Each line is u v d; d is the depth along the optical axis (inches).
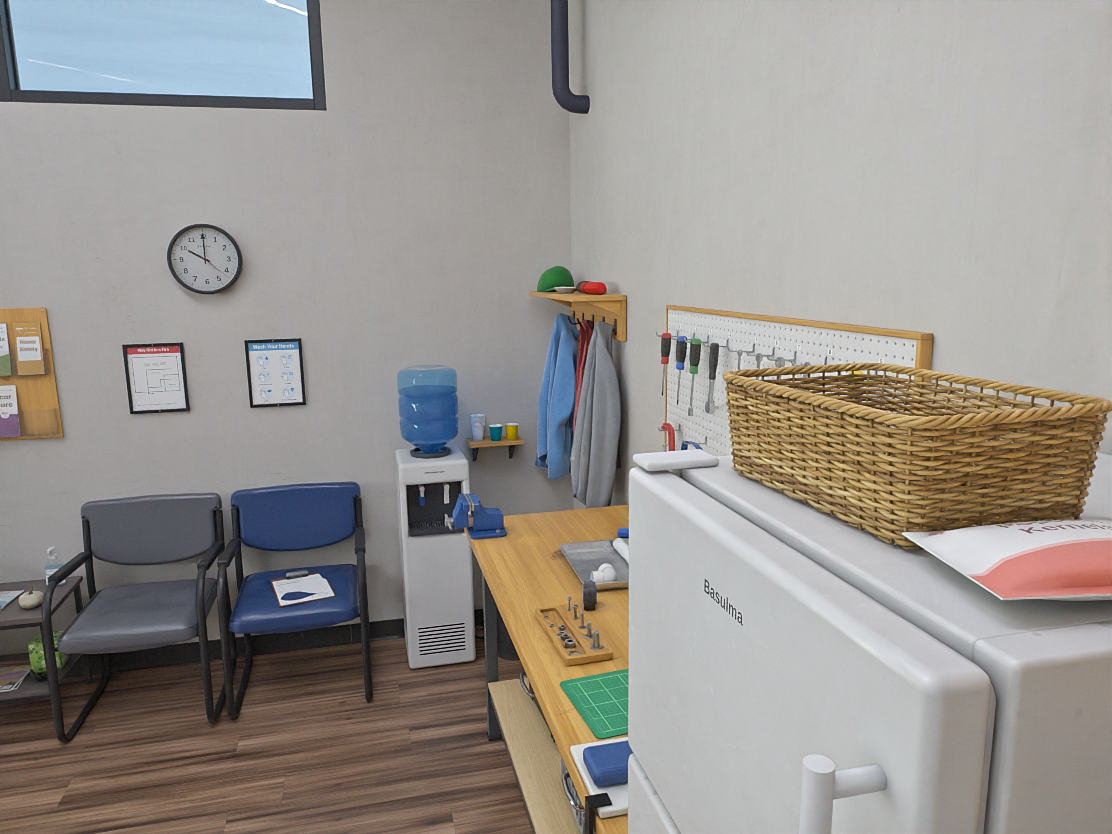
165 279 136.02
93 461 138.51
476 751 119.78
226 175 135.35
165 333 137.54
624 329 122.70
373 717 129.34
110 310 134.89
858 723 23.41
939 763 20.70
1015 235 50.13
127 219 133.03
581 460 125.48
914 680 20.92
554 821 90.10
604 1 124.01
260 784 112.93
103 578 142.38
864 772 22.28
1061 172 46.63
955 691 20.42
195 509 139.39
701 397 95.25
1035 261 48.78
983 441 28.16
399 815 106.03
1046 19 47.00
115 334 135.73
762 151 79.87
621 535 109.13
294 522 143.70
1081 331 45.98
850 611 24.38
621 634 80.78
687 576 35.38
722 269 90.07
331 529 145.27
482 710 130.85
